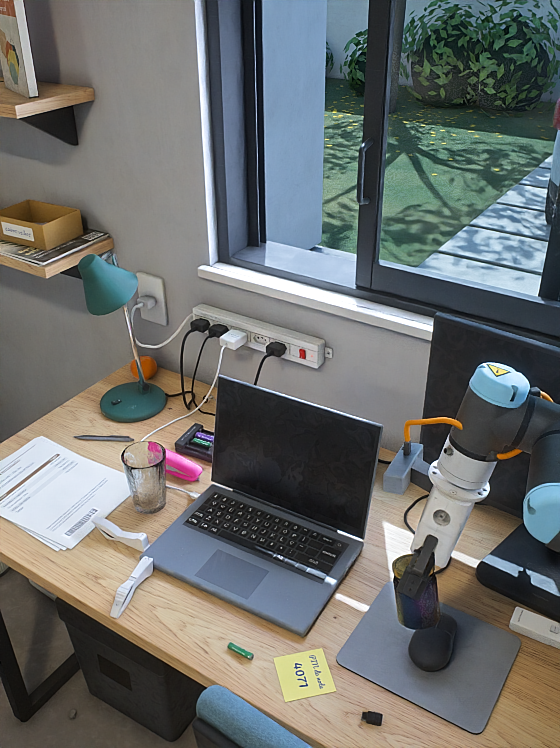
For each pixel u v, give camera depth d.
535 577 1.188
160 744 1.734
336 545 1.250
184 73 1.379
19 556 1.253
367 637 1.102
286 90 3.732
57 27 1.501
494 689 1.022
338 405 1.549
